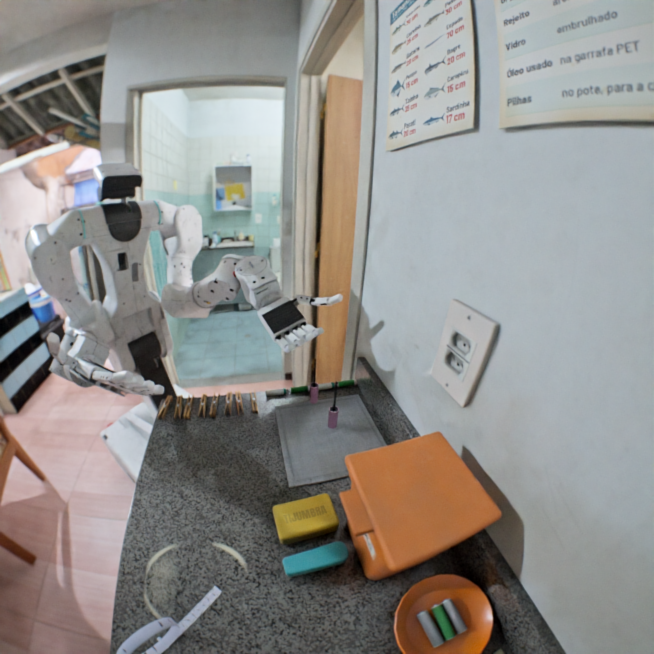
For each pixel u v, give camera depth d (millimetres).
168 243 777
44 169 1910
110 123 970
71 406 1459
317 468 405
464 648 130
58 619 314
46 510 734
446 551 263
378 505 206
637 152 75
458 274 298
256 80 1113
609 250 119
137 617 150
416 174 349
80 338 348
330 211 1388
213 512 317
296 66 1097
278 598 214
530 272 197
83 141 997
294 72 1114
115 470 1107
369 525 190
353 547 283
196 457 406
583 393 147
